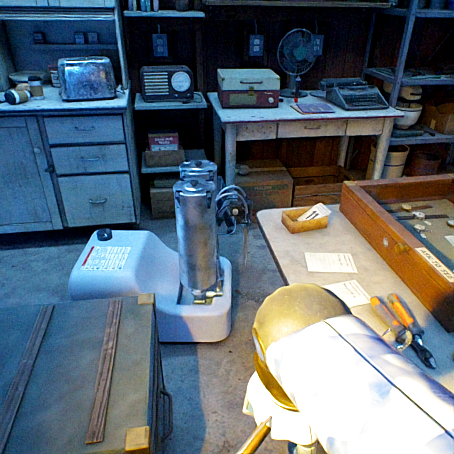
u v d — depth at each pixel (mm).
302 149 3130
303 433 371
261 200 2609
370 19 2726
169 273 1855
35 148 2055
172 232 2571
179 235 1553
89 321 1172
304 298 274
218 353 1726
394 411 159
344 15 2581
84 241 2462
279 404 349
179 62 2645
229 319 1746
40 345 1087
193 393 1554
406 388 168
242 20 2584
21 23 2289
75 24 2340
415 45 2771
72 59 2011
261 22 2611
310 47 2496
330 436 181
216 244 1794
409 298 940
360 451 159
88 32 2332
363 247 1124
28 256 2316
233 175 2343
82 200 2277
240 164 2770
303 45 2654
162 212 2685
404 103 2635
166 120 2823
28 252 2350
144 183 3034
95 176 2219
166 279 1810
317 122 2281
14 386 970
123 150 2174
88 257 1701
